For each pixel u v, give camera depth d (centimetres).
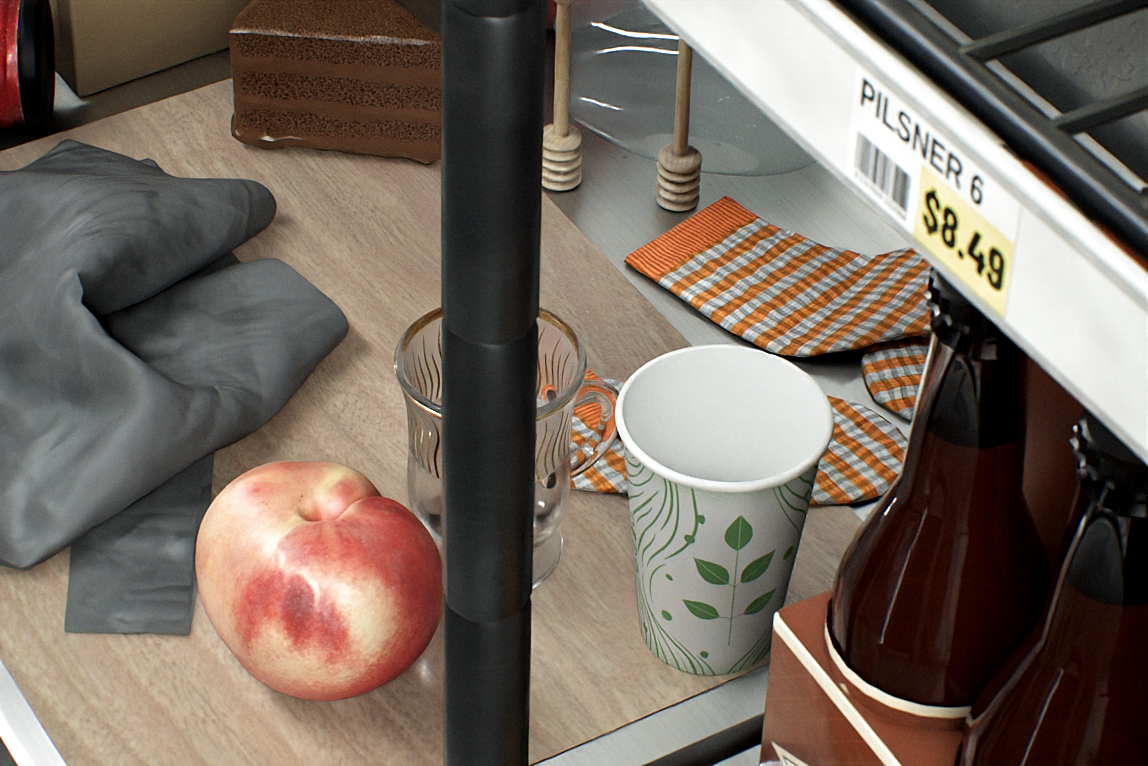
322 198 137.0
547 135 136.8
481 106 71.9
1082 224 52.1
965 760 76.9
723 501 107.0
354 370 127.7
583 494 122.0
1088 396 53.2
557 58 133.9
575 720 112.4
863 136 57.1
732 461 114.9
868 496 122.0
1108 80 131.7
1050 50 134.9
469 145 72.7
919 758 79.6
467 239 74.6
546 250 134.4
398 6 136.9
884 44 141.0
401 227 135.4
